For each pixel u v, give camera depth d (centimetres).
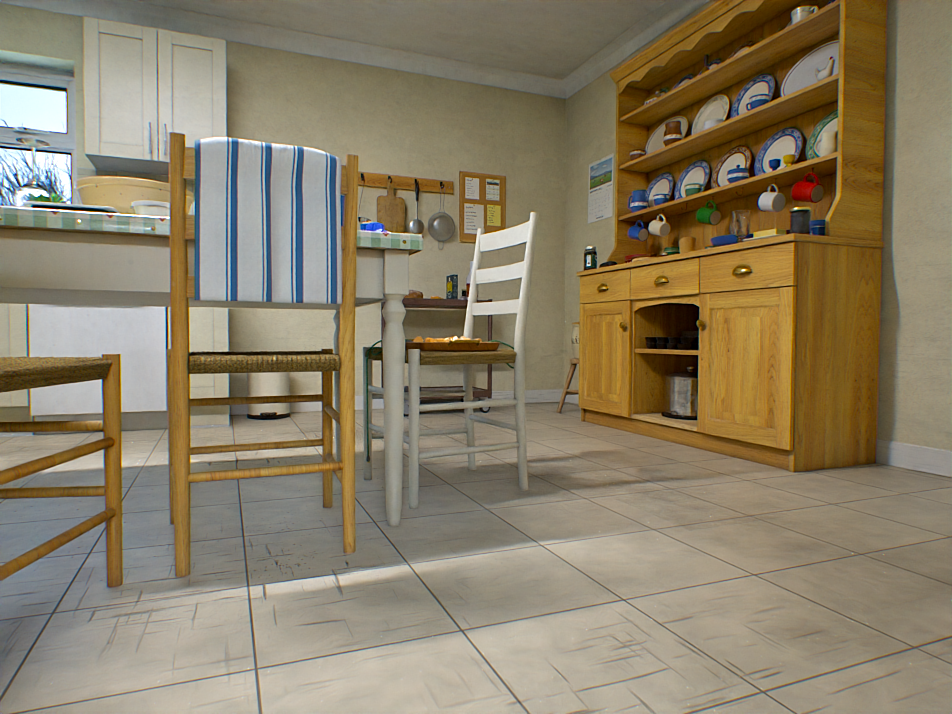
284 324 396.4
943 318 224.2
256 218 124.5
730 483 211.5
